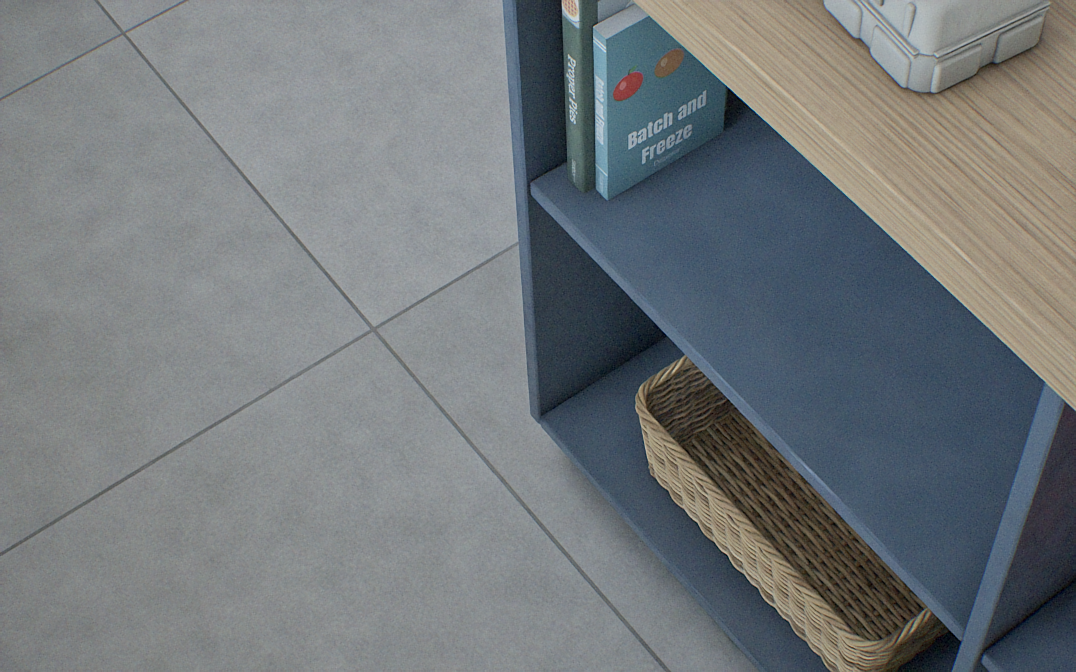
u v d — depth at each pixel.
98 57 2.474
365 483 2.090
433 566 2.029
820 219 1.665
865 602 1.851
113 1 2.534
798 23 1.213
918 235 1.133
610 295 1.920
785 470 1.943
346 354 2.189
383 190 2.328
